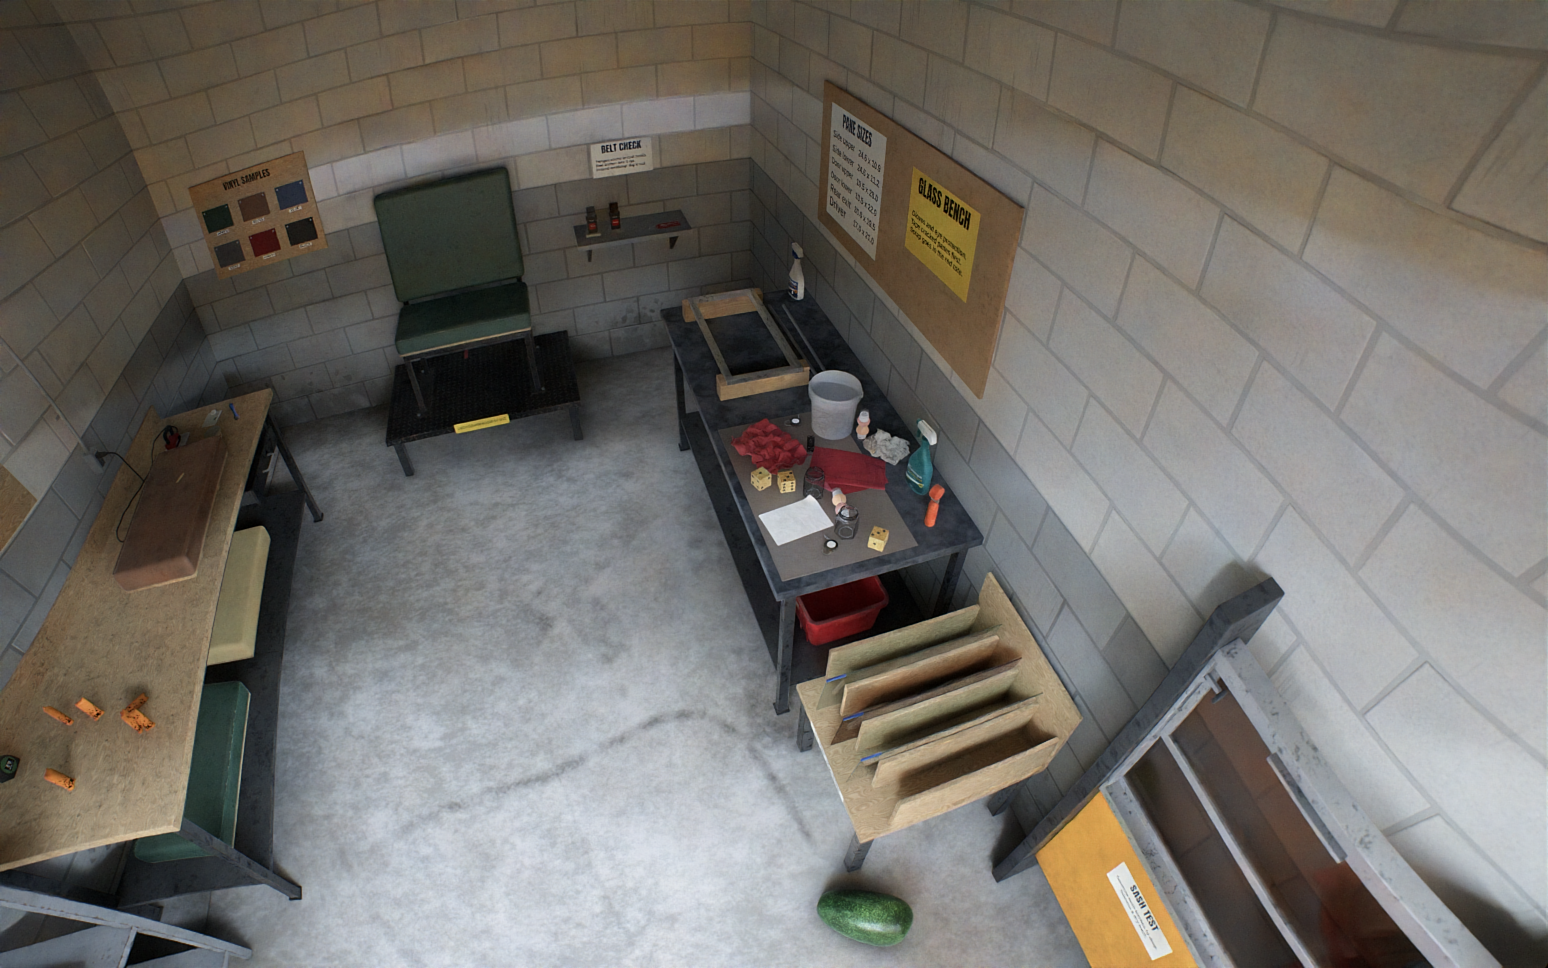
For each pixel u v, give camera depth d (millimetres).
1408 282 822
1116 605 1764
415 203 3362
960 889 2266
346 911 2078
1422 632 879
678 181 4022
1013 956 2052
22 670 1715
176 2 2403
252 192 3134
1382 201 830
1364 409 953
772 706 2858
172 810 1524
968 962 2052
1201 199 1222
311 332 3823
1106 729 1863
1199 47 1088
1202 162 1188
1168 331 1415
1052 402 1895
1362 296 911
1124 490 1665
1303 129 932
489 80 3290
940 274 2292
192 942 1660
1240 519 1299
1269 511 1215
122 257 2620
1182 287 1344
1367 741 992
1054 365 1852
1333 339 992
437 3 2917
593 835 2429
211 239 3185
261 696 2504
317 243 3482
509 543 3483
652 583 3321
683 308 3343
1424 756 885
